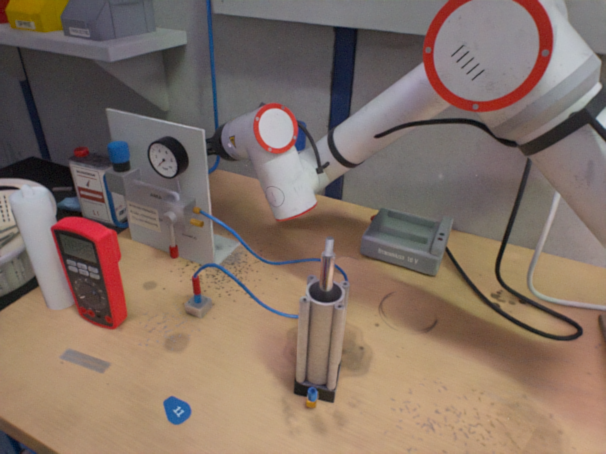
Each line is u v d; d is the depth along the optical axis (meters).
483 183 0.884
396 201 0.989
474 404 0.586
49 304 0.706
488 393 0.602
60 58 1.247
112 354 0.638
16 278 0.915
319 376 0.567
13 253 0.864
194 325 0.692
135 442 0.527
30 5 1.001
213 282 0.781
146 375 0.609
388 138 0.698
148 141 0.733
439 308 0.742
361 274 0.813
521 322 0.708
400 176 0.957
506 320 0.723
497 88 0.424
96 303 0.649
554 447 0.539
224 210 0.994
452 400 0.591
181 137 0.697
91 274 0.619
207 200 0.737
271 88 0.995
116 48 0.853
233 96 1.050
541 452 0.533
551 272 0.837
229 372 0.618
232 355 0.644
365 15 0.790
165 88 1.119
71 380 0.599
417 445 0.535
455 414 0.573
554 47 0.398
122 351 0.644
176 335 0.673
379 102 0.679
